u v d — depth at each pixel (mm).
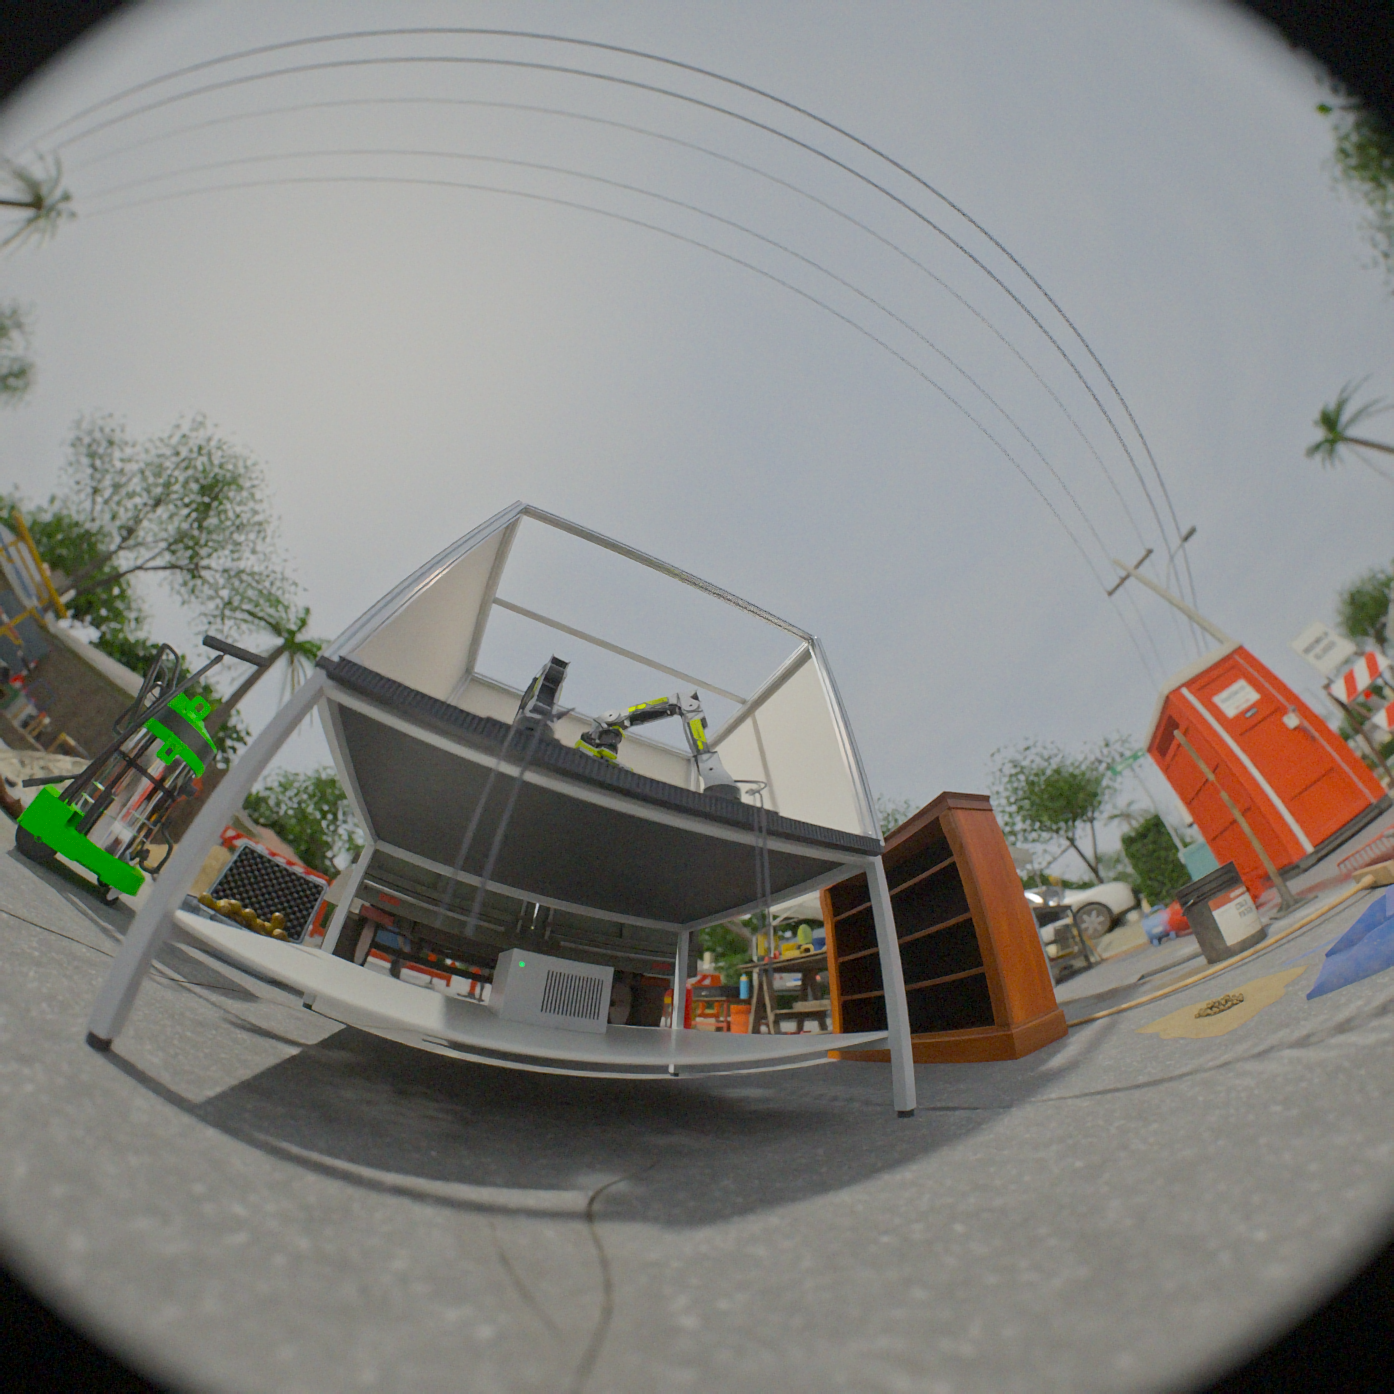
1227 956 407
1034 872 4363
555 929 1469
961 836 1232
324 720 629
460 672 1852
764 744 1790
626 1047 517
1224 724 1526
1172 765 2199
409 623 961
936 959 1303
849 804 1168
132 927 150
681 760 2336
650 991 2011
